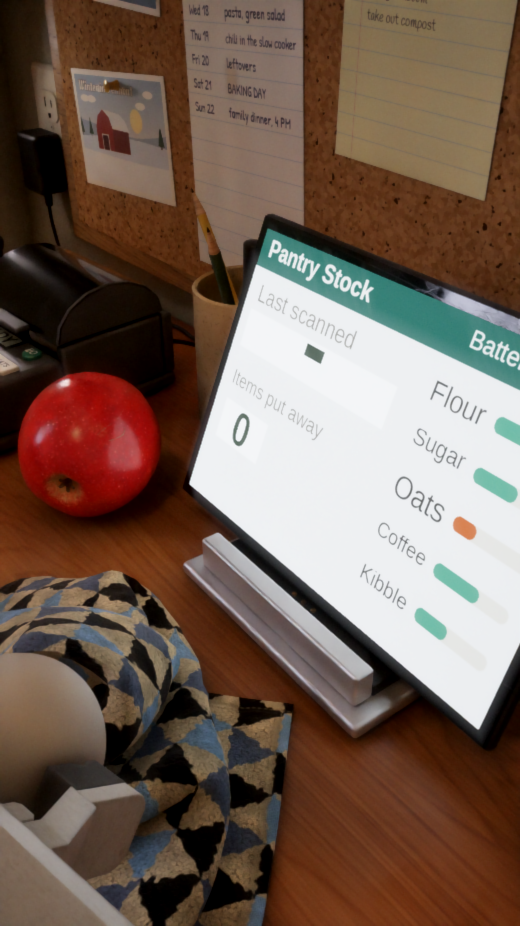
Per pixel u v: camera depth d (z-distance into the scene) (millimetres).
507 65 434
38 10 812
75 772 175
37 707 182
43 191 860
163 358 666
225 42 592
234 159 630
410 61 478
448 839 354
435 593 384
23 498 560
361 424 419
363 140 525
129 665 349
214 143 641
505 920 326
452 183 485
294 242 457
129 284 617
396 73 488
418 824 360
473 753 390
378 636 409
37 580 468
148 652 371
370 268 417
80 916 114
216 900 329
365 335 418
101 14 699
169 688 384
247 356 484
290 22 538
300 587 450
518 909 330
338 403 430
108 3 684
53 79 825
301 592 456
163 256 757
